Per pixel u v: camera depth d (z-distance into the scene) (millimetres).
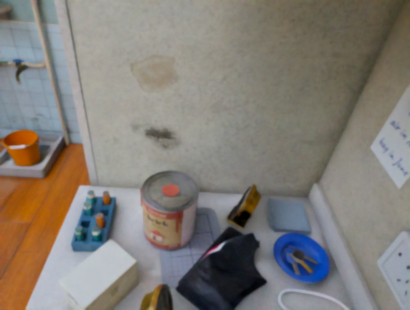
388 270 449
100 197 640
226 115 587
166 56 511
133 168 671
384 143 485
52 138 2140
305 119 595
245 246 538
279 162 666
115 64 518
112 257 476
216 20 475
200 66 523
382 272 460
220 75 534
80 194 676
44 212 1684
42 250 1497
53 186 1848
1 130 2129
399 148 451
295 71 531
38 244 1522
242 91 555
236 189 718
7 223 1604
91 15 468
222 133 614
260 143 632
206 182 702
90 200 618
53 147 2030
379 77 509
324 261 574
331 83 547
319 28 486
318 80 543
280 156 655
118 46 499
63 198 1779
